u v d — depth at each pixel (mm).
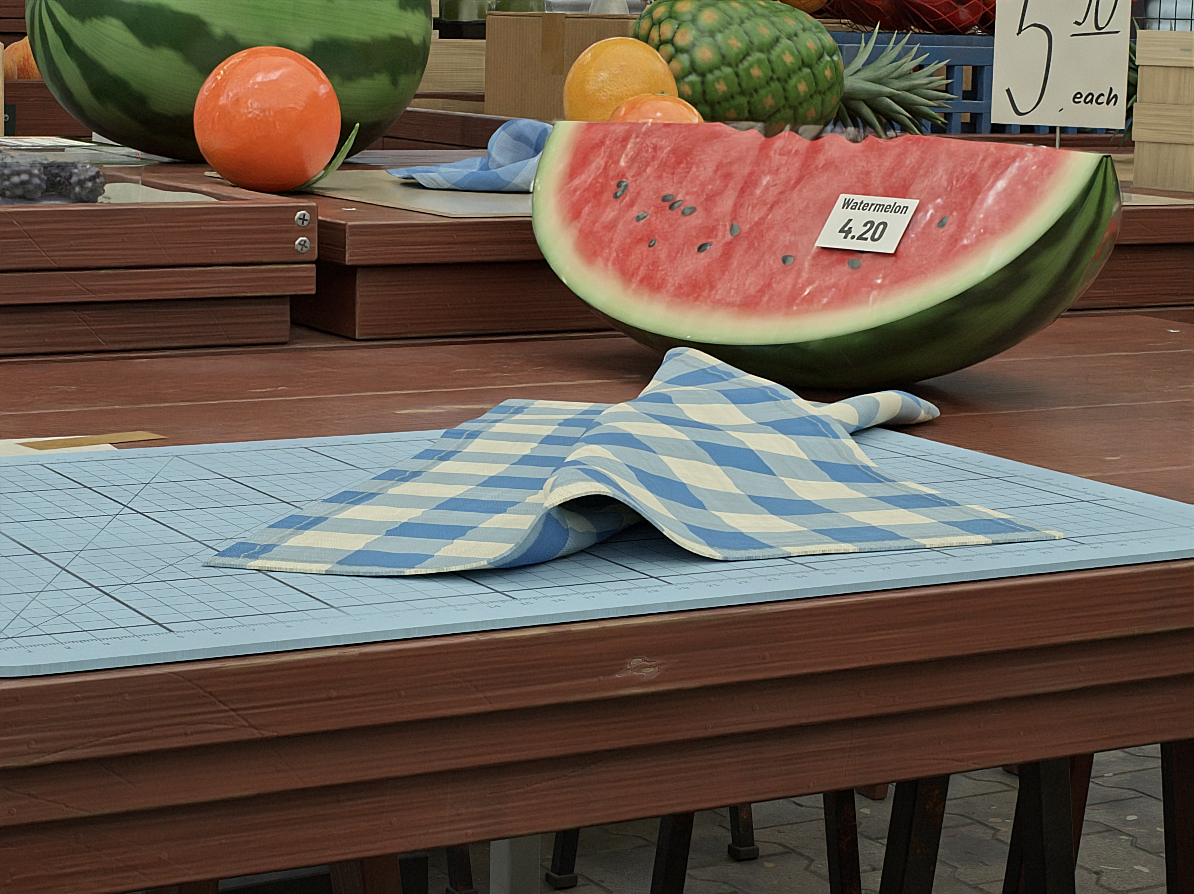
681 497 869
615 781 770
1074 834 2293
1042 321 1170
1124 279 1575
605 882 3185
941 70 2715
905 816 1432
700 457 919
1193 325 1503
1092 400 1195
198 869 711
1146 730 867
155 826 703
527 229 1368
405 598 749
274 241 1301
